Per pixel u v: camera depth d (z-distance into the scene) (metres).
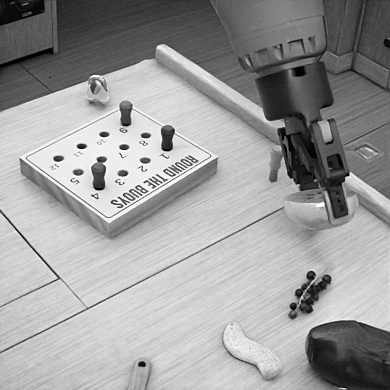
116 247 0.820
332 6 2.449
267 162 0.952
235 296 0.775
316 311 0.765
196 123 1.009
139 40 2.661
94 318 0.741
